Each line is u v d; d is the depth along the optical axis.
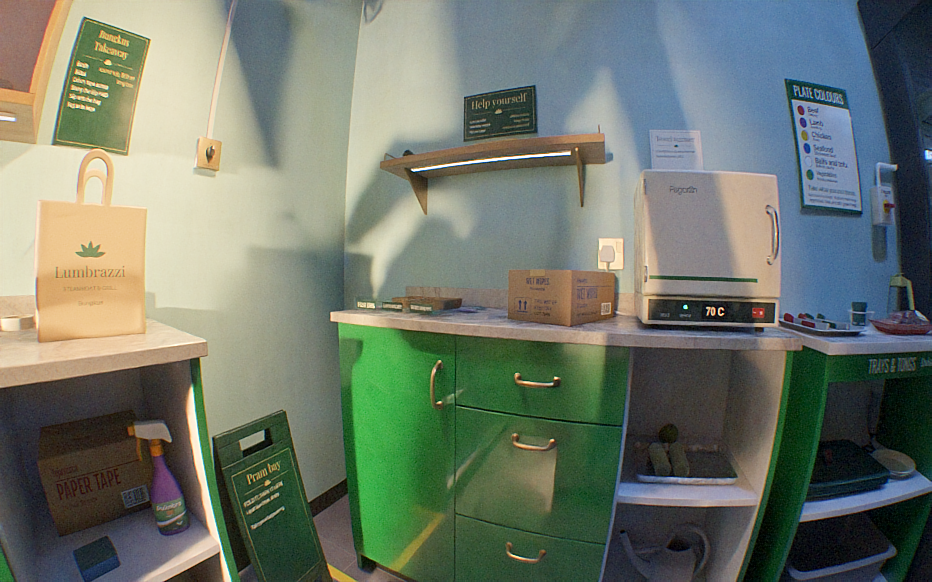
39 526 0.260
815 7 0.670
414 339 0.926
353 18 1.500
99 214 0.390
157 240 0.765
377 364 0.981
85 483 0.377
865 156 0.647
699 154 0.960
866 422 0.639
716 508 0.852
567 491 0.761
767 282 0.590
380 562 1.016
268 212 1.172
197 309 0.907
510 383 0.819
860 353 0.435
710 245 0.649
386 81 1.478
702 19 0.912
